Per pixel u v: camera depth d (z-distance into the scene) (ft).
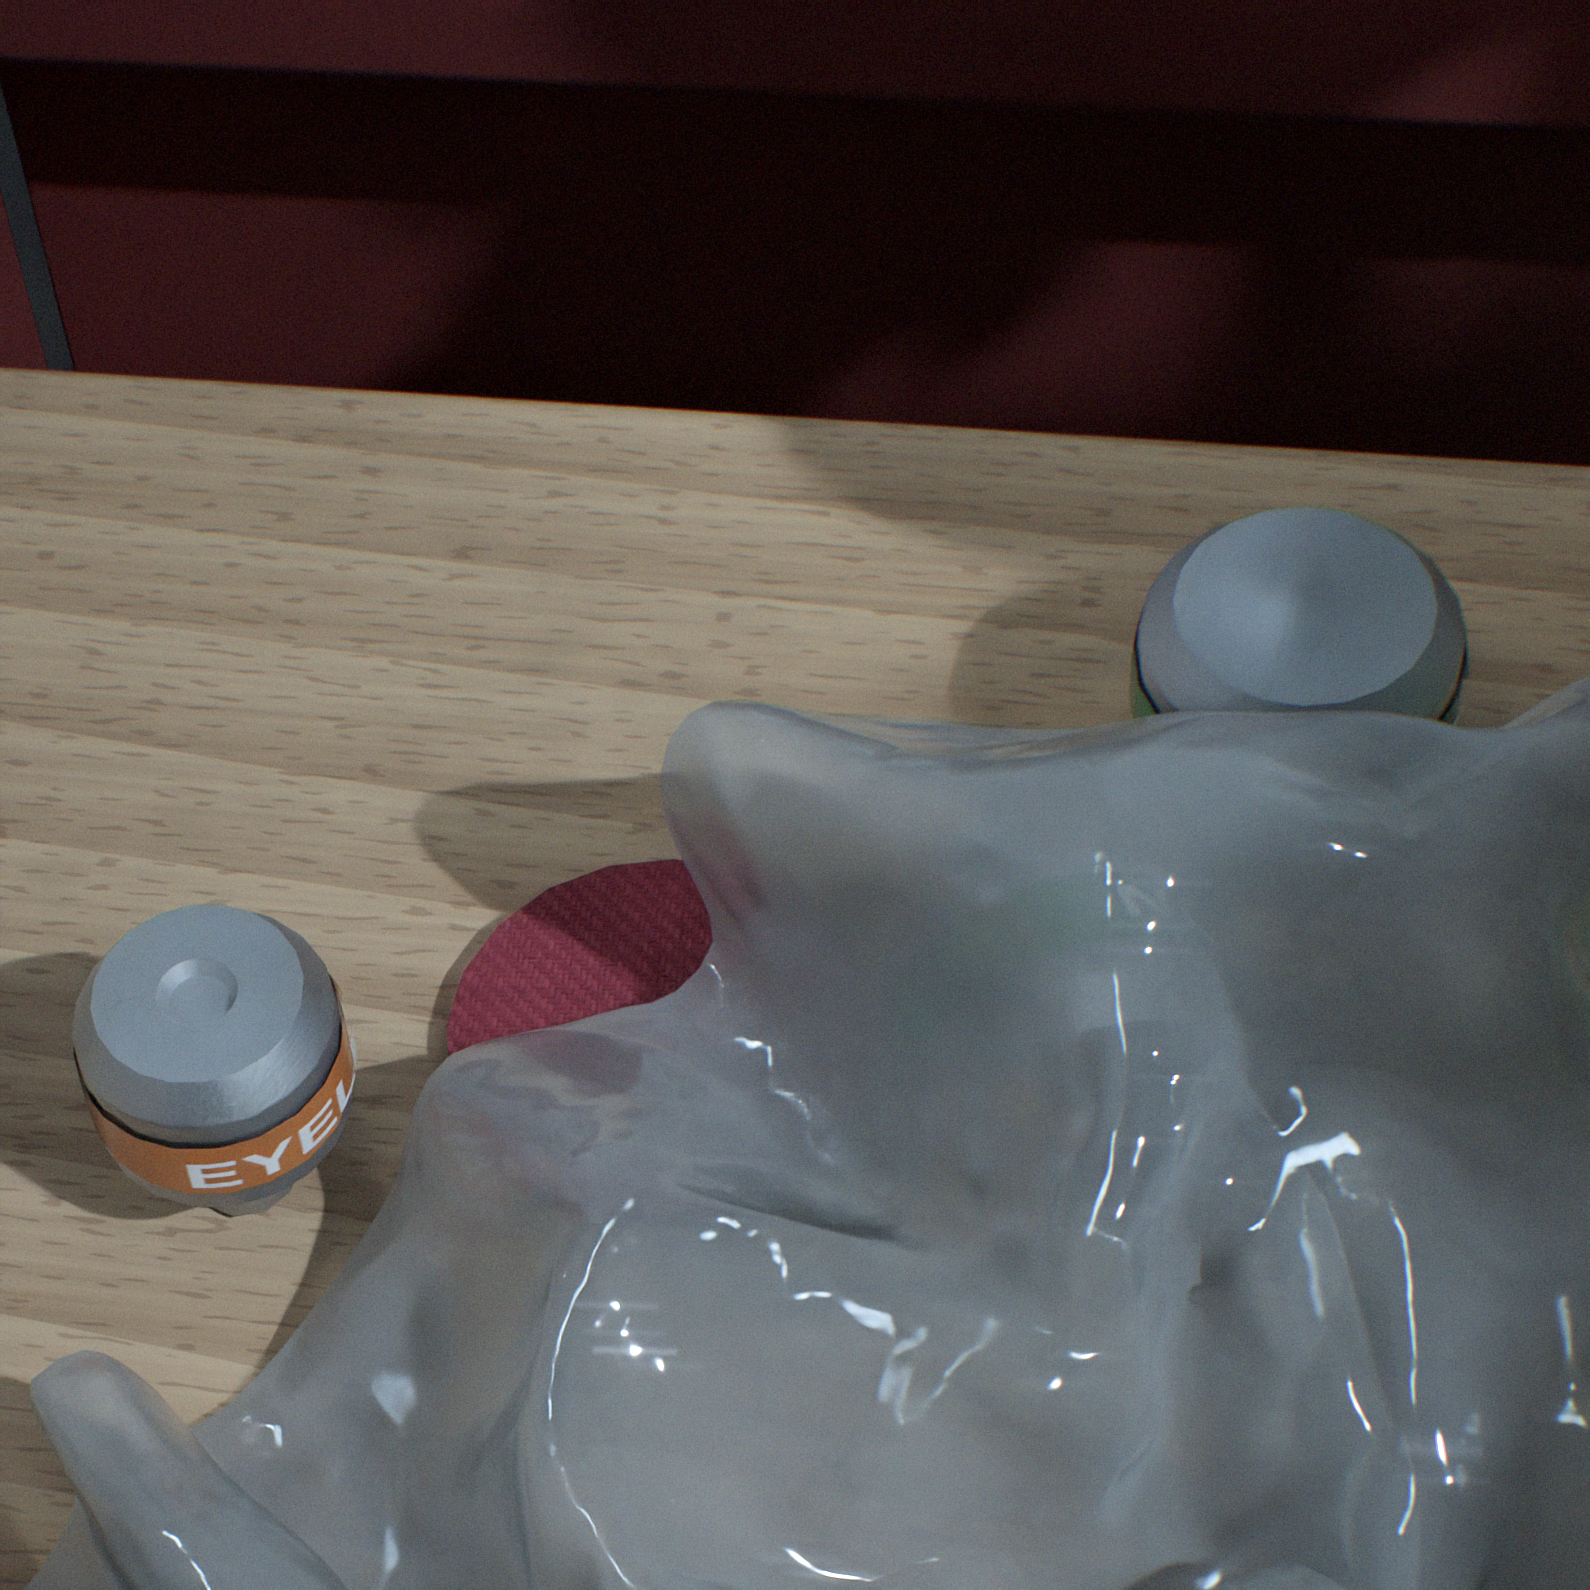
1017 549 1.367
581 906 1.293
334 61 1.664
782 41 1.605
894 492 1.389
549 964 1.282
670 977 1.273
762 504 1.394
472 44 1.640
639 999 1.270
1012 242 1.789
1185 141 1.716
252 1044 1.164
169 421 1.452
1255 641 1.209
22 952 1.326
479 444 1.426
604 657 1.364
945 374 1.871
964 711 1.332
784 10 1.590
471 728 1.355
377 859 1.329
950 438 1.399
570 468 1.414
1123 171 1.738
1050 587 1.356
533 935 1.290
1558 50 1.529
